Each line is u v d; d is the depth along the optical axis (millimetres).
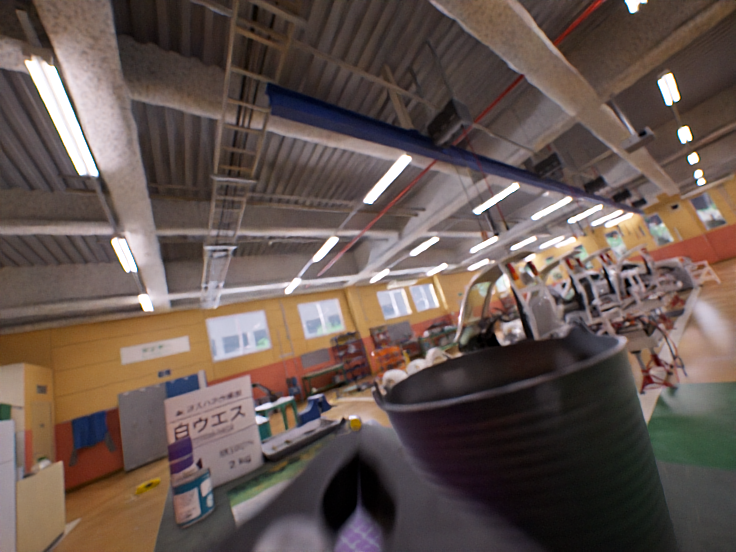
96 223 4235
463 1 2388
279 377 8894
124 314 7111
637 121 7350
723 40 5311
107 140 2645
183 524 699
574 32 4209
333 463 100
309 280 8991
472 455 263
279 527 70
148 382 7097
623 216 14719
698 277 9317
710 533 295
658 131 8201
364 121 3084
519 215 11683
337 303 11109
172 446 821
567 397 244
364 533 460
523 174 5542
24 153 3472
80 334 6714
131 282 6473
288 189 5725
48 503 3046
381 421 3935
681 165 11521
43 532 2876
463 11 2460
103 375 6688
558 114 4799
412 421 302
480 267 17673
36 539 2743
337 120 2822
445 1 2346
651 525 248
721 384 2110
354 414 4881
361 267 10297
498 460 253
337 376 9614
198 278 7299
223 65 3191
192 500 715
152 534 2571
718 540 285
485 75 4435
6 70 2716
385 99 4362
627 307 4586
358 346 10926
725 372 2279
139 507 3455
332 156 5181
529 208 11335
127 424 6269
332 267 9828
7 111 3039
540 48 3077
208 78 3096
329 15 3032
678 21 3620
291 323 9741
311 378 8837
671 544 259
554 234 15570
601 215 13790
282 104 2388
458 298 15659
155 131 3702
